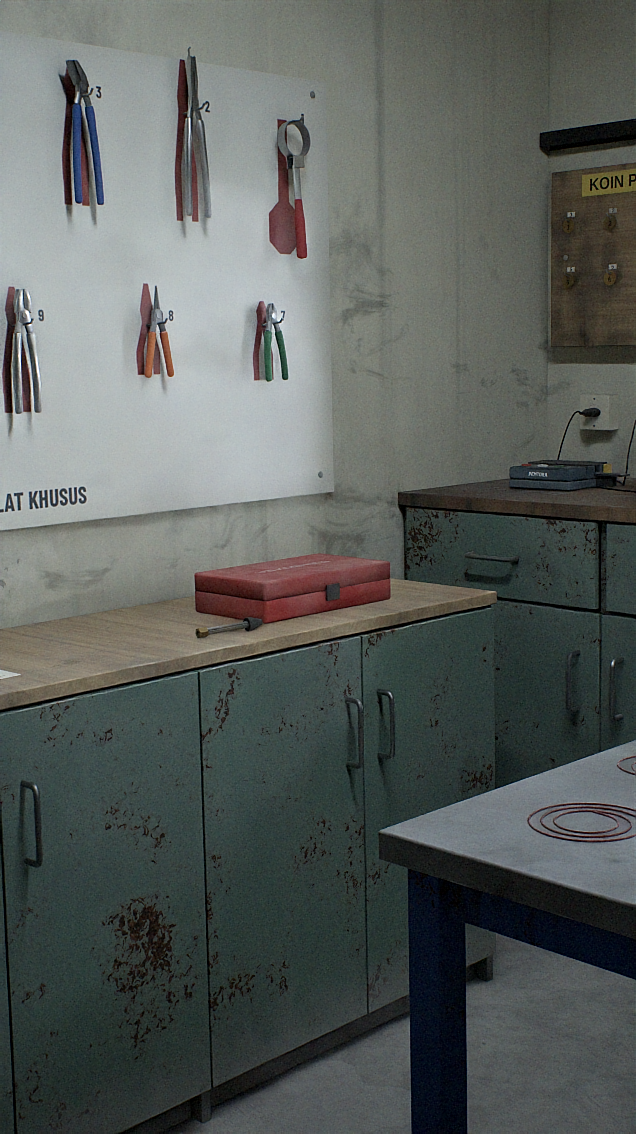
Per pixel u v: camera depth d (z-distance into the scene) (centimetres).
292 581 272.2
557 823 144.2
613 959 128.9
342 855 272.4
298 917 265.7
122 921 237.2
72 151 270.0
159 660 238.9
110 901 235.1
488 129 353.6
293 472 316.2
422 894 142.8
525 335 370.7
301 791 263.3
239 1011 257.4
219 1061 255.1
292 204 309.2
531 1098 262.2
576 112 363.8
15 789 220.6
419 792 286.3
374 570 287.6
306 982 268.6
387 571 290.3
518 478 342.5
